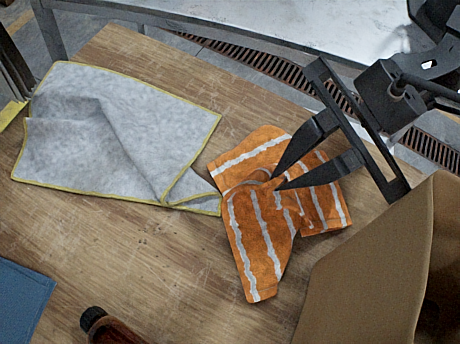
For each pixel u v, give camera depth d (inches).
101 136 17.52
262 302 15.25
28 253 14.80
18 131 17.46
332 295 12.12
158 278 15.17
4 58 14.62
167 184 16.17
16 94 16.43
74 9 22.68
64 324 13.72
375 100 8.75
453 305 15.03
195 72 20.52
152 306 14.61
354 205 17.90
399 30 23.73
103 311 13.31
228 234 16.19
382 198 18.29
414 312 6.46
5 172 16.35
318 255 16.50
